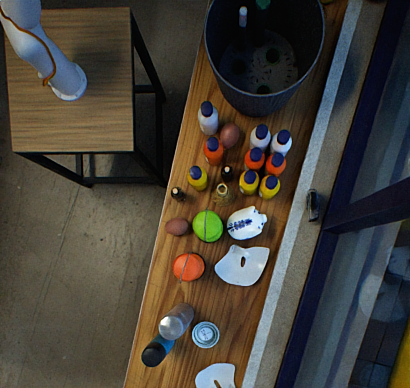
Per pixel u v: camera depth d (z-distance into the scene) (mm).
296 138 1187
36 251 2059
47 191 2004
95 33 1243
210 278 1272
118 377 2149
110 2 1842
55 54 1077
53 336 2131
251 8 1003
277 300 1210
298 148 1192
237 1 964
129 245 2026
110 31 1240
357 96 1102
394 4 1034
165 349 1142
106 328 2107
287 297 1207
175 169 1222
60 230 2033
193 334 1285
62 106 1285
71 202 2006
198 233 1095
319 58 1148
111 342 2118
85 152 1318
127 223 2008
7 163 1992
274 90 1103
